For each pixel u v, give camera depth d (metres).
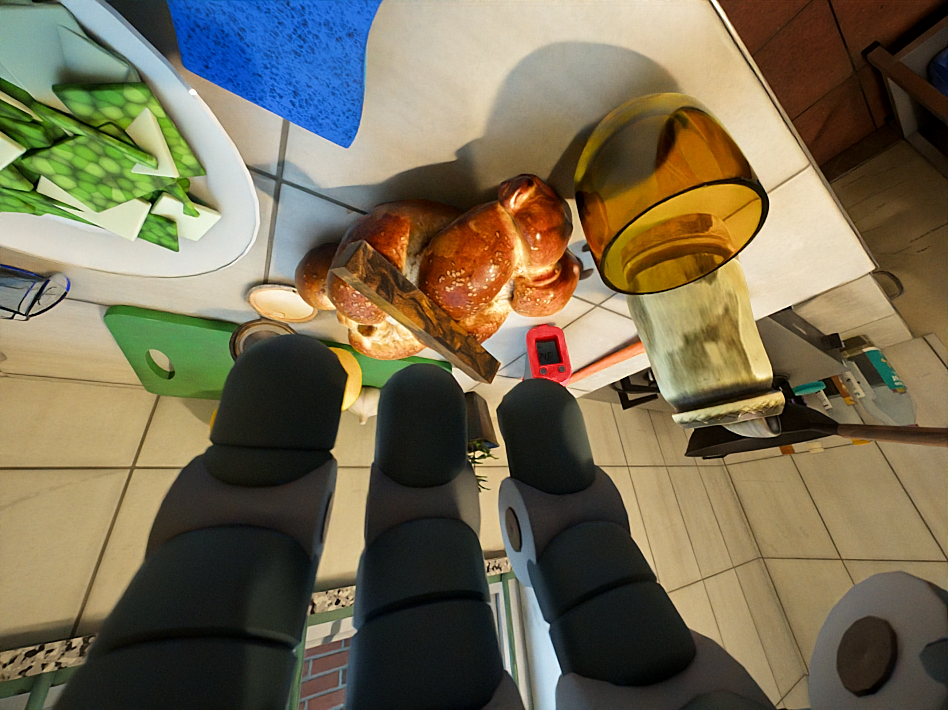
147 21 0.137
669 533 0.913
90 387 0.410
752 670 0.867
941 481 0.851
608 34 0.155
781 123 0.202
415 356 0.427
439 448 0.079
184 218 0.196
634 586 0.062
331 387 0.070
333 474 0.071
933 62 0.802
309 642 0.512
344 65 0.135
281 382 0.063
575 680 0.055
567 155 0.206
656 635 0.056
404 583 0.061
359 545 0.498
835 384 0.974
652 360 0.262
